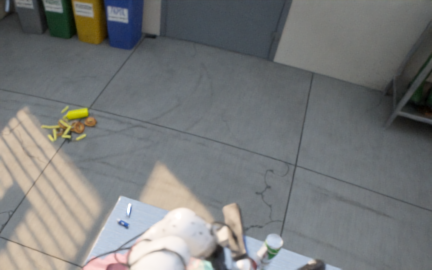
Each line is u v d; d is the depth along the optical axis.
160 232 0.709
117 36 3.242
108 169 2.565
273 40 3.060
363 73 2.990
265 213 2.366
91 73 3.152
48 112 2.891
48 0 3.147
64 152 2.657
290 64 3.205
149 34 3.488
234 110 2.878
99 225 2.333
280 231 2.296
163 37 3.456
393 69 2.860
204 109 2.882
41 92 3.030
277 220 2.338
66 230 2.318
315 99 2.969
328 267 1.217
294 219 2.341
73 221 2.351
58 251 2.244
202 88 3.024
